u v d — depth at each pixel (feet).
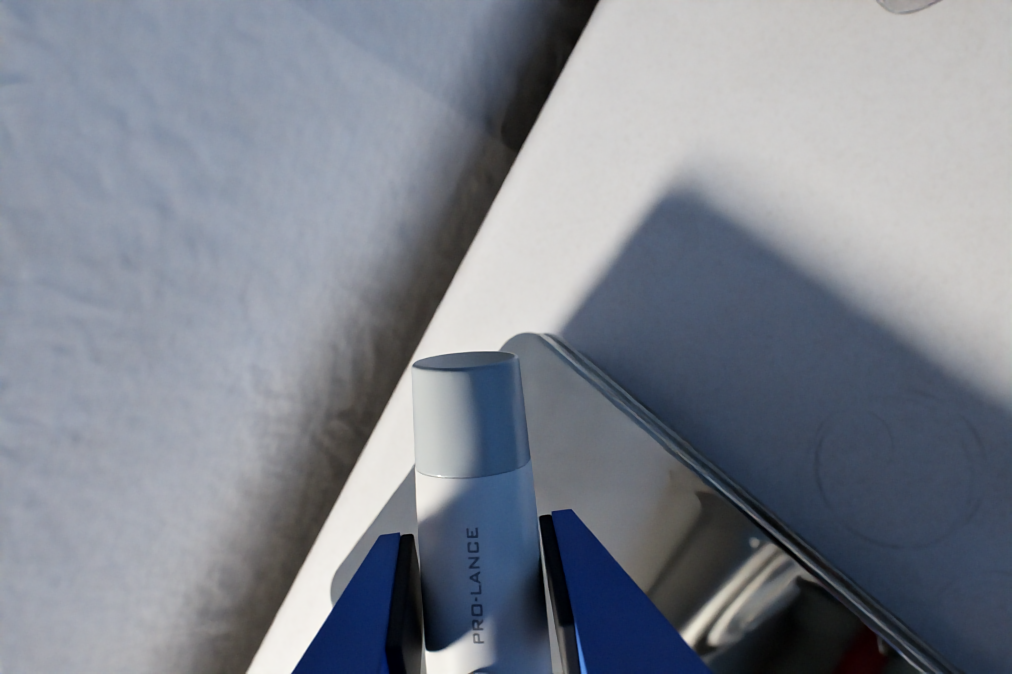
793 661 1.057
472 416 0.423
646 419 1.205
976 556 1.135
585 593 0.407
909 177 1.235
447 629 0.438
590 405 1.217
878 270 1.236
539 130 1.516
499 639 0.434
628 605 0.393
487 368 0.424
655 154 1.408
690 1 1.418
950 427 1.169
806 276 1.278
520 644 0.438
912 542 1.170
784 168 1.314
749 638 1.083
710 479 1.135
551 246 1.468
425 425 0.432
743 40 1.370
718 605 1.105
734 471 1.285
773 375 1.279
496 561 0.430
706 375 1.323
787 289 1.287
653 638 0.367
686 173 1.381
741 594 1.094
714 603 1.107
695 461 1.166
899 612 1.165
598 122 1.461
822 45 1.314
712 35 1.393
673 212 1.381
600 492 1.193
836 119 1.290
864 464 1.209
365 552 1.346
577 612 0.393
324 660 0.384
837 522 1.214
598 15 1.497
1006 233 1.171
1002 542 1.125
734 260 1.328
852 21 1.299
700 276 1.348
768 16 1.357
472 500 0.427
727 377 1.308
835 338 1.249
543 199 1.486
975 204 1.193
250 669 1.639
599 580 0.416
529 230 1.490
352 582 0.445
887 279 1.229
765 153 1.330
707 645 1.104
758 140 1.337
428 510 0.437
